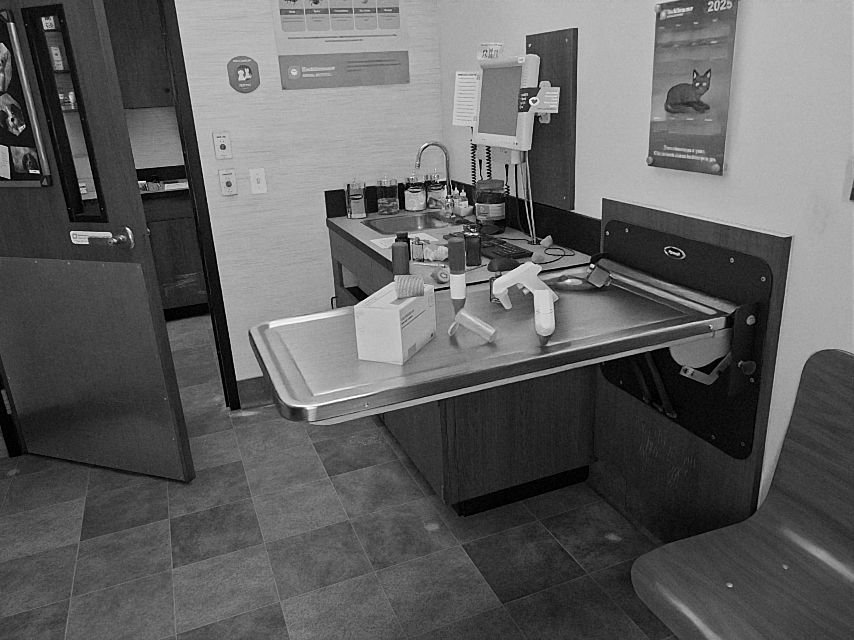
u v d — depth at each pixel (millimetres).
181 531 2419
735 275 1690
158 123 4832
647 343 1561
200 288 4664
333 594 2078
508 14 2555
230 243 3091
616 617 1930
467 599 2028
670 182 1900
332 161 3158
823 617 1331
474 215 3087
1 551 2365
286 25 2907
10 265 2630
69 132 4640
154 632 1969
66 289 2568
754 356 1678
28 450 2983
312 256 3255
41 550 2358
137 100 4449
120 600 2102
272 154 3046
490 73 2429
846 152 1401
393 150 3254
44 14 2182
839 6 1362
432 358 1504
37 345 2731
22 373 2822
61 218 2458
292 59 2956
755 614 1338
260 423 3173
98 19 2135
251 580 2157
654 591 1442
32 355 2762
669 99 1818
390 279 2430
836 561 1456
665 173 1912
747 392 1720
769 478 1748
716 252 1736
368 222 3055
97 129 2268
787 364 1633
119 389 2651
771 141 1566
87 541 2393
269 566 2216
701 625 1335
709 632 1317
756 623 1316
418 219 3169
